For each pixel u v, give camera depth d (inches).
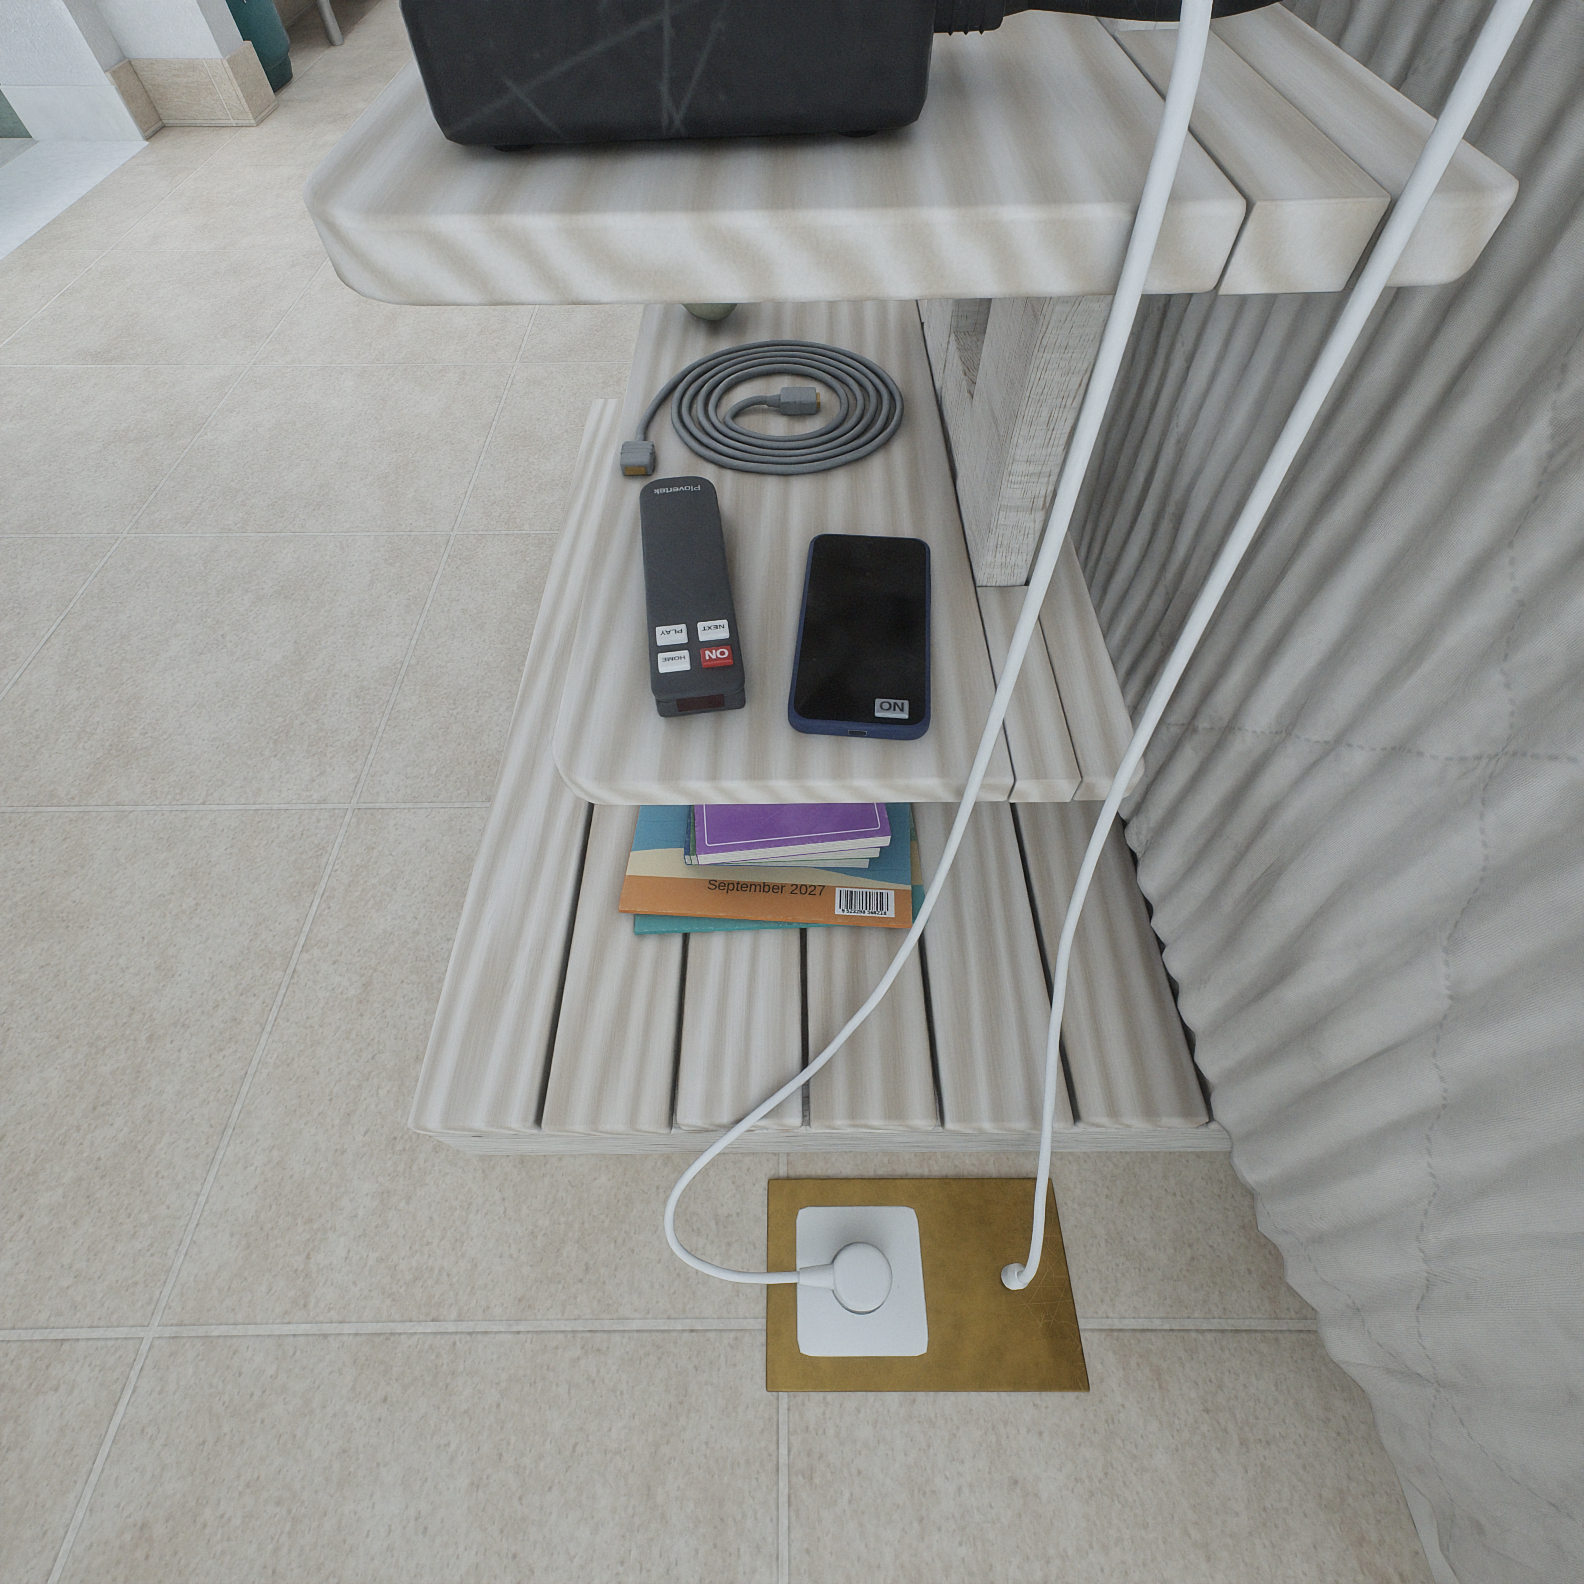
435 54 7.12
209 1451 18.54
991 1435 18.46
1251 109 8.44
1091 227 7.25
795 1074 19.31
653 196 7.40
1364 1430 18.46
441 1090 19.22
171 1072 23.47
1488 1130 10.73
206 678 32.56
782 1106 18.89
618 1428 18.62
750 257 7.44
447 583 35.74
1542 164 9.92
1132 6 8.04
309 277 53.46
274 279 53.33
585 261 7.46
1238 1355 19.26
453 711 31.37
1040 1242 17.38
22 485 40.30
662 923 21.46
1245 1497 17.82
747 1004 20.33
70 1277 20.56
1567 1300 9.78
